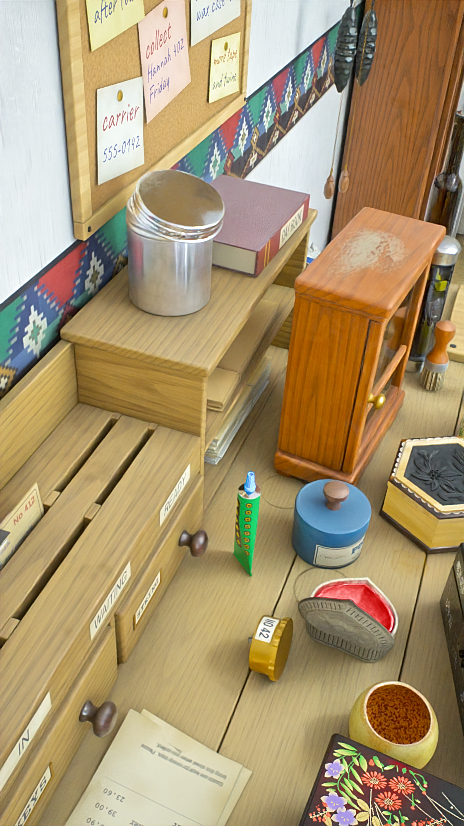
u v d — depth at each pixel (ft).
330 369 2.638
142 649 2.378
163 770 2.086
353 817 1.672
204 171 3.393
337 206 6.358
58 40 2.087
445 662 2.402
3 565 2.092
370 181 6.142
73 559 2.089
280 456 2.940
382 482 3.012
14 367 2.309
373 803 1.698
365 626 2.170
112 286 2.659
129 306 2.565
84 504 2.248
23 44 1.947
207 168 3.419
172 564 2.503
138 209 2.337
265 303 3.244
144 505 2.258
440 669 2.382
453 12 5.269
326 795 1.705
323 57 4.862
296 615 2.507
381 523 2.843
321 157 5.558
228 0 3.024
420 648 2.436
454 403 3.430
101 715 1.992
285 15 3.908
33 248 2.238
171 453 2.438
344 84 4.183
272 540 2.750
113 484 2.372
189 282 2.467
